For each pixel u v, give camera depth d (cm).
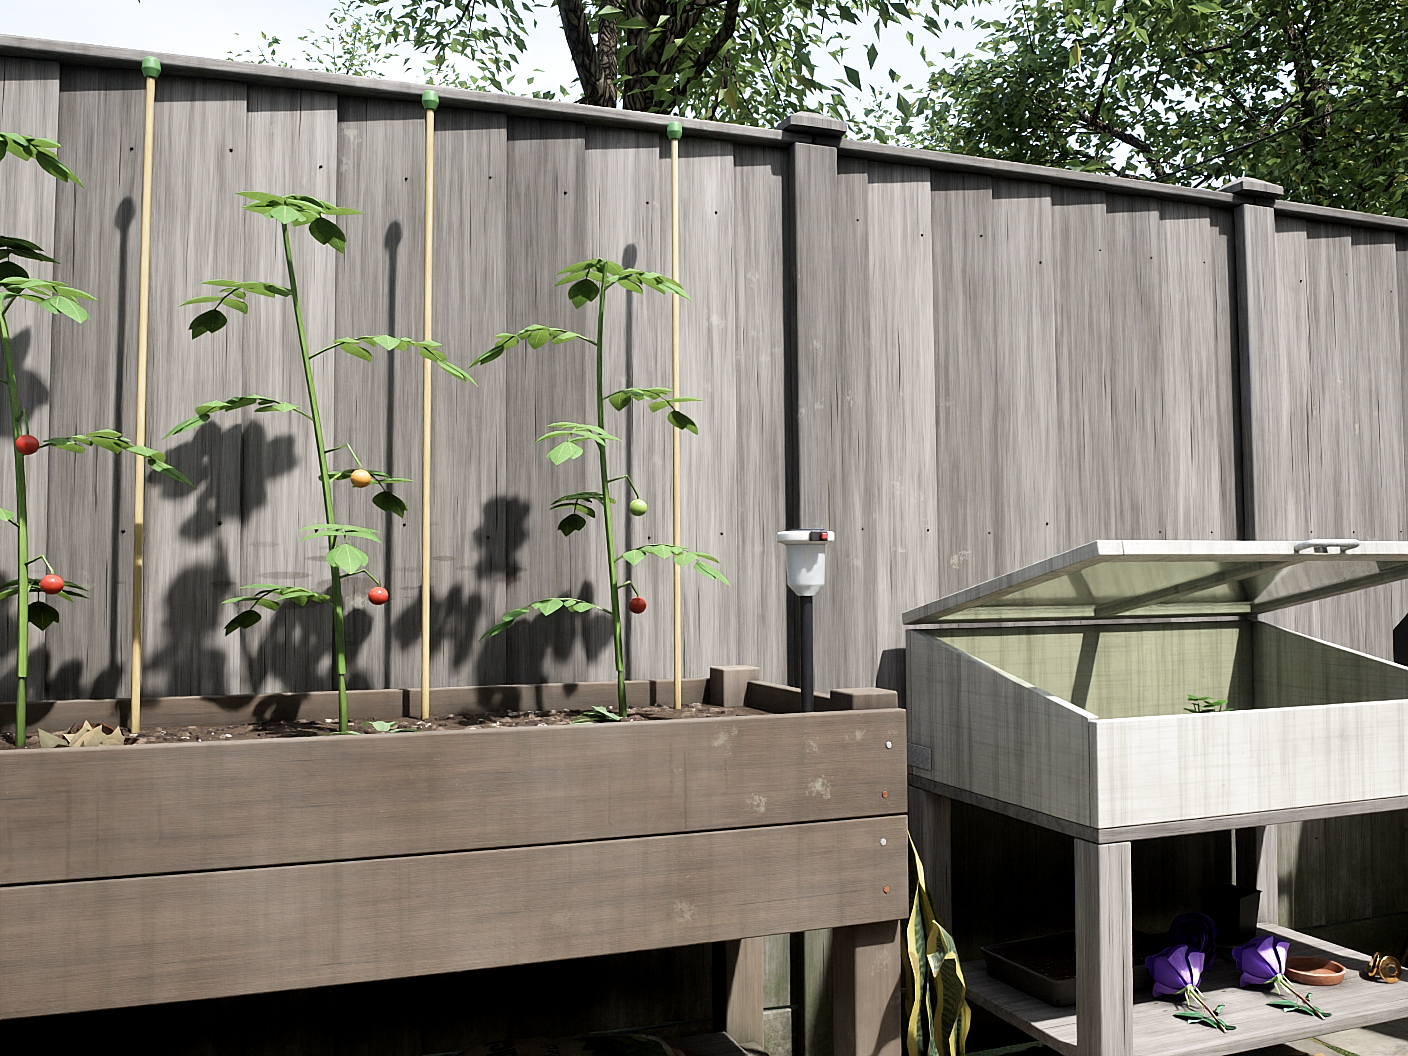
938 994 171.7
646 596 213.1
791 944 219.7
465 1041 198.8
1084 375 248.4
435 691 193.0
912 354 234.3
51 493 181.6
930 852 218.8
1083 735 175.6
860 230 231.2
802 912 151.1
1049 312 245.7
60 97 184.4
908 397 233.6
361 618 196.5
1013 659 231.5
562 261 210.6
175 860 126.3
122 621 183.6
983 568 237.5
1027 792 188.5
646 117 214.4
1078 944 175.9
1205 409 258.9
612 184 214.8
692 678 209.8
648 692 205.3
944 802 220.3
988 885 234.7
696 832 147.2
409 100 202.5
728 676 203.0
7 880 120.7
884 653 229.7
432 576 201.0
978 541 237.5
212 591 188.4
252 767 129.5
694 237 219.7
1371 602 274.3
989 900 234.6
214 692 187.8
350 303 198.3
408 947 134.2
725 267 221.0
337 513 196.2
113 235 185.7
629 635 211.9
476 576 202.9
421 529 199.7
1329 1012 193.4
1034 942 219.8
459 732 137.5
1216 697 248.4
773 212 225.3
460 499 202.8
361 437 197.8
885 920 155.1
